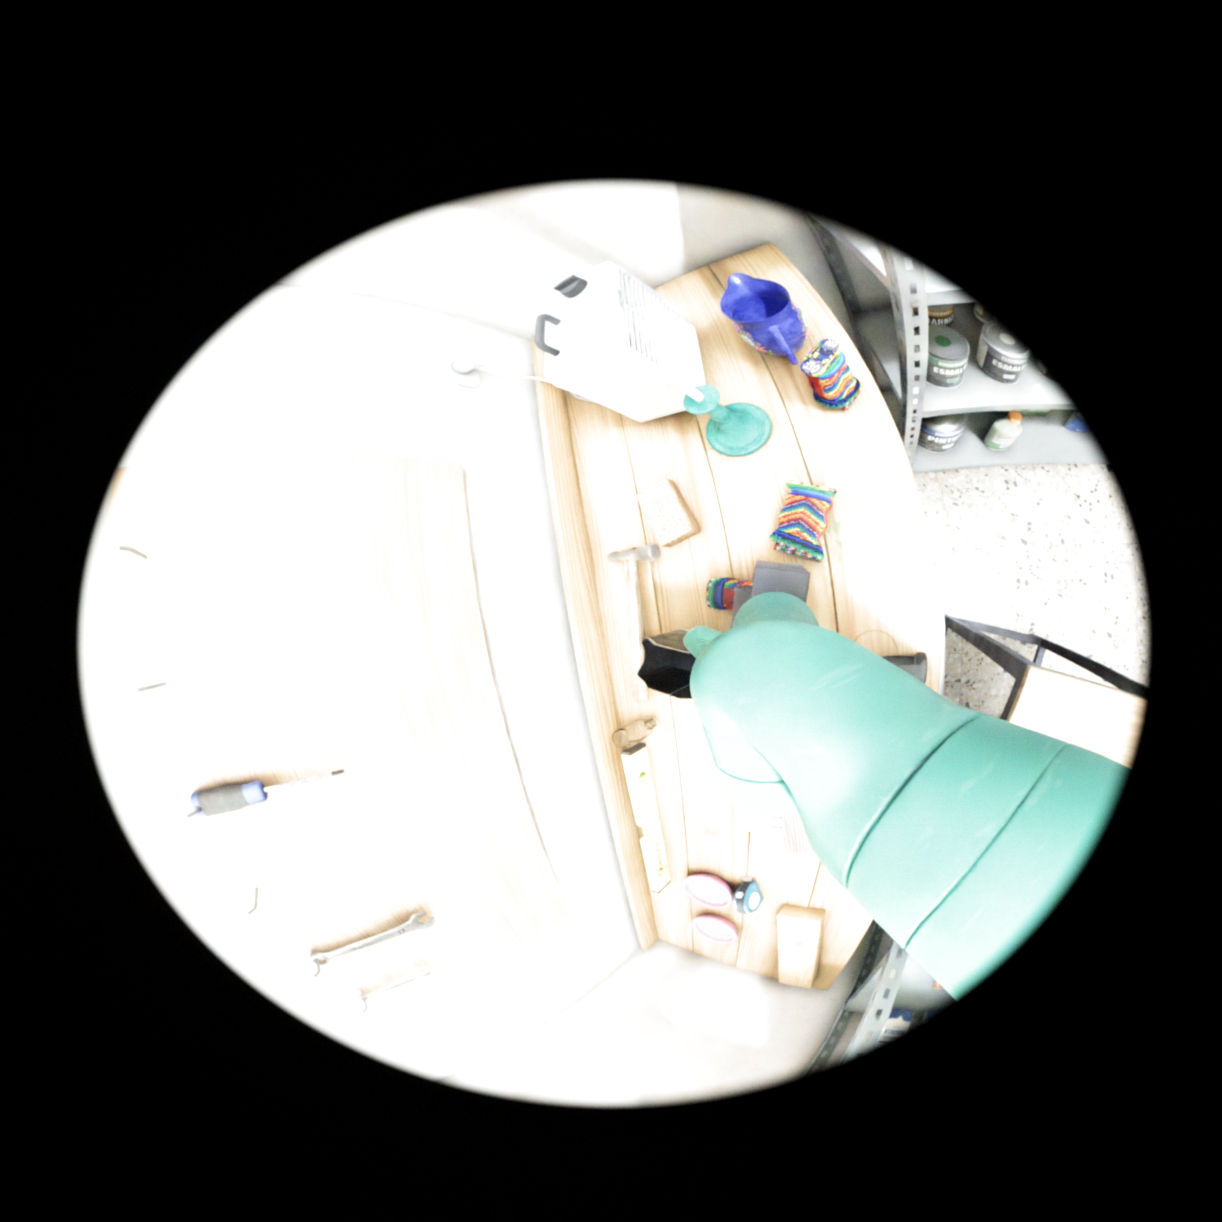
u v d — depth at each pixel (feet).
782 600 0.851
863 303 1.205
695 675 0.482
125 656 0.476
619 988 2.013
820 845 0.247
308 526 1.052
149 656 0.563
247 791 0.739
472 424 1.641
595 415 1.932
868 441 1.081
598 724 2.174
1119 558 1.191
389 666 1.330
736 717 0.372
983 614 2.635
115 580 0.426
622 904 2.403
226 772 0.757
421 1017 0.959
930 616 1.104
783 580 0.973
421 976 1.005
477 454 1.684
